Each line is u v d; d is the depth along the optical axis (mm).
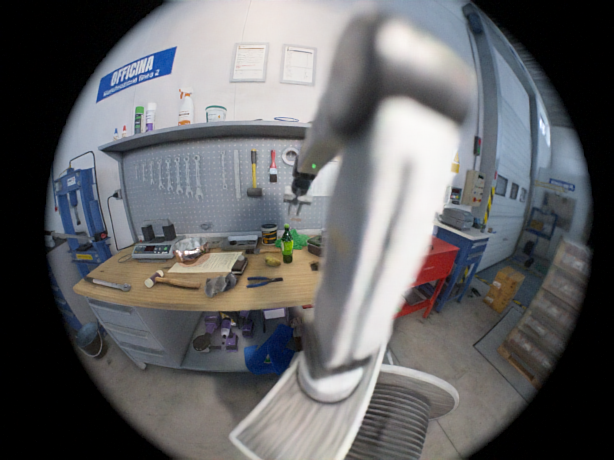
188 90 609
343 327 157
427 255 1031
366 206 104
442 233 1518
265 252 965
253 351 923
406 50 53
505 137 1481
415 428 278
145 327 528
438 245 1195
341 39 79
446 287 1530
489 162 1419
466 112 79
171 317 751
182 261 707
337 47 89
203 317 1120
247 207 1084
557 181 1848
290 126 779
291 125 769
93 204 552
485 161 1470
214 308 540
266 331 1100
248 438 186
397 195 100
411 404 362
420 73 62
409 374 404
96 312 410
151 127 609
